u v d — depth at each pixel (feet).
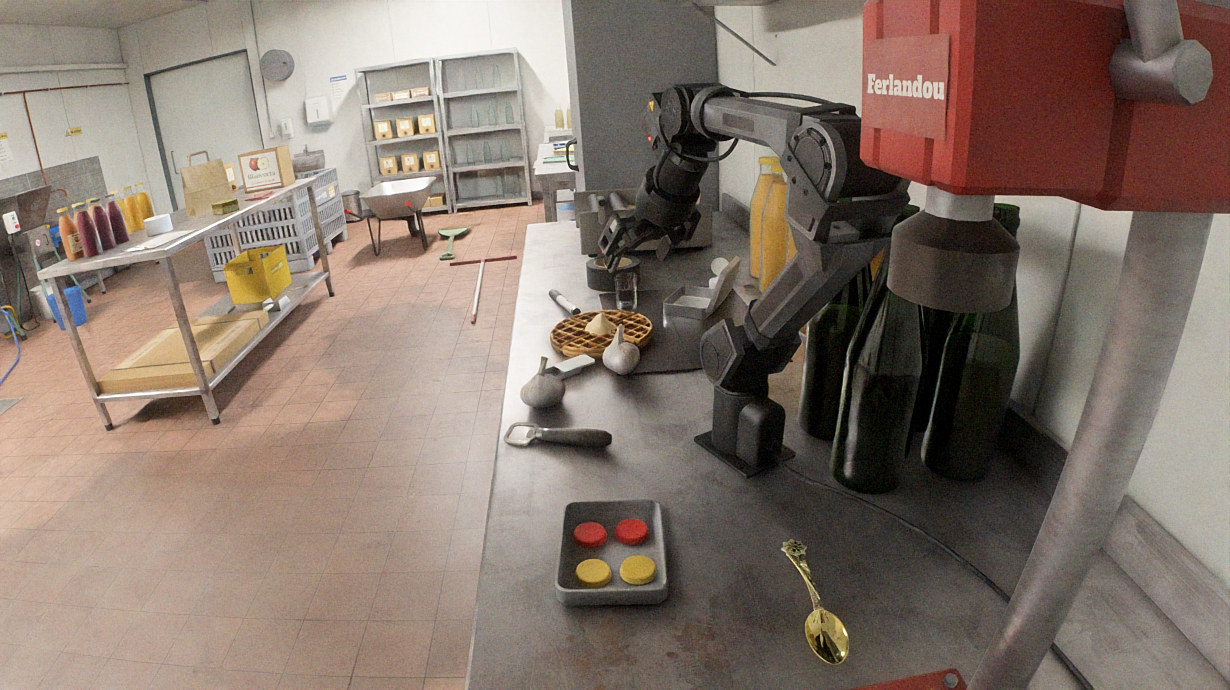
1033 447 1.951
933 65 0.487
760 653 1.513
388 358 11.057
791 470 2.168
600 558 1.910
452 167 22.774
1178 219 0.553
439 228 20.915
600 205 4.595
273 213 16.873
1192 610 1.202
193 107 22.859
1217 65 0.416
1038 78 0.443
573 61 6.427
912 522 1.877
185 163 23.875
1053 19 0.419
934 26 0.478
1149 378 0.637
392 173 22.929
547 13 21.271
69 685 4.647
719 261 4.063
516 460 2.476
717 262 4.068
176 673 4.864
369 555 6.313
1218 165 0.460
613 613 1.708
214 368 9.494
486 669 1.562
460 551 6.290
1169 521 1.362
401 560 6.217
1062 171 0.478
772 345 1.982
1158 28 0.362
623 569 1.820
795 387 2.798
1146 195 0.481
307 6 20.991
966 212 0.568
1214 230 1.164
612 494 2.220
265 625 5.429
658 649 1.572
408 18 21.313
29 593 5.766
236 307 12.781
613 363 3.000
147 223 9.147
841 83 3.357
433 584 5.870
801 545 1.852
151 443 8.862
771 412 2.168
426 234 20.250
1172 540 1.318
